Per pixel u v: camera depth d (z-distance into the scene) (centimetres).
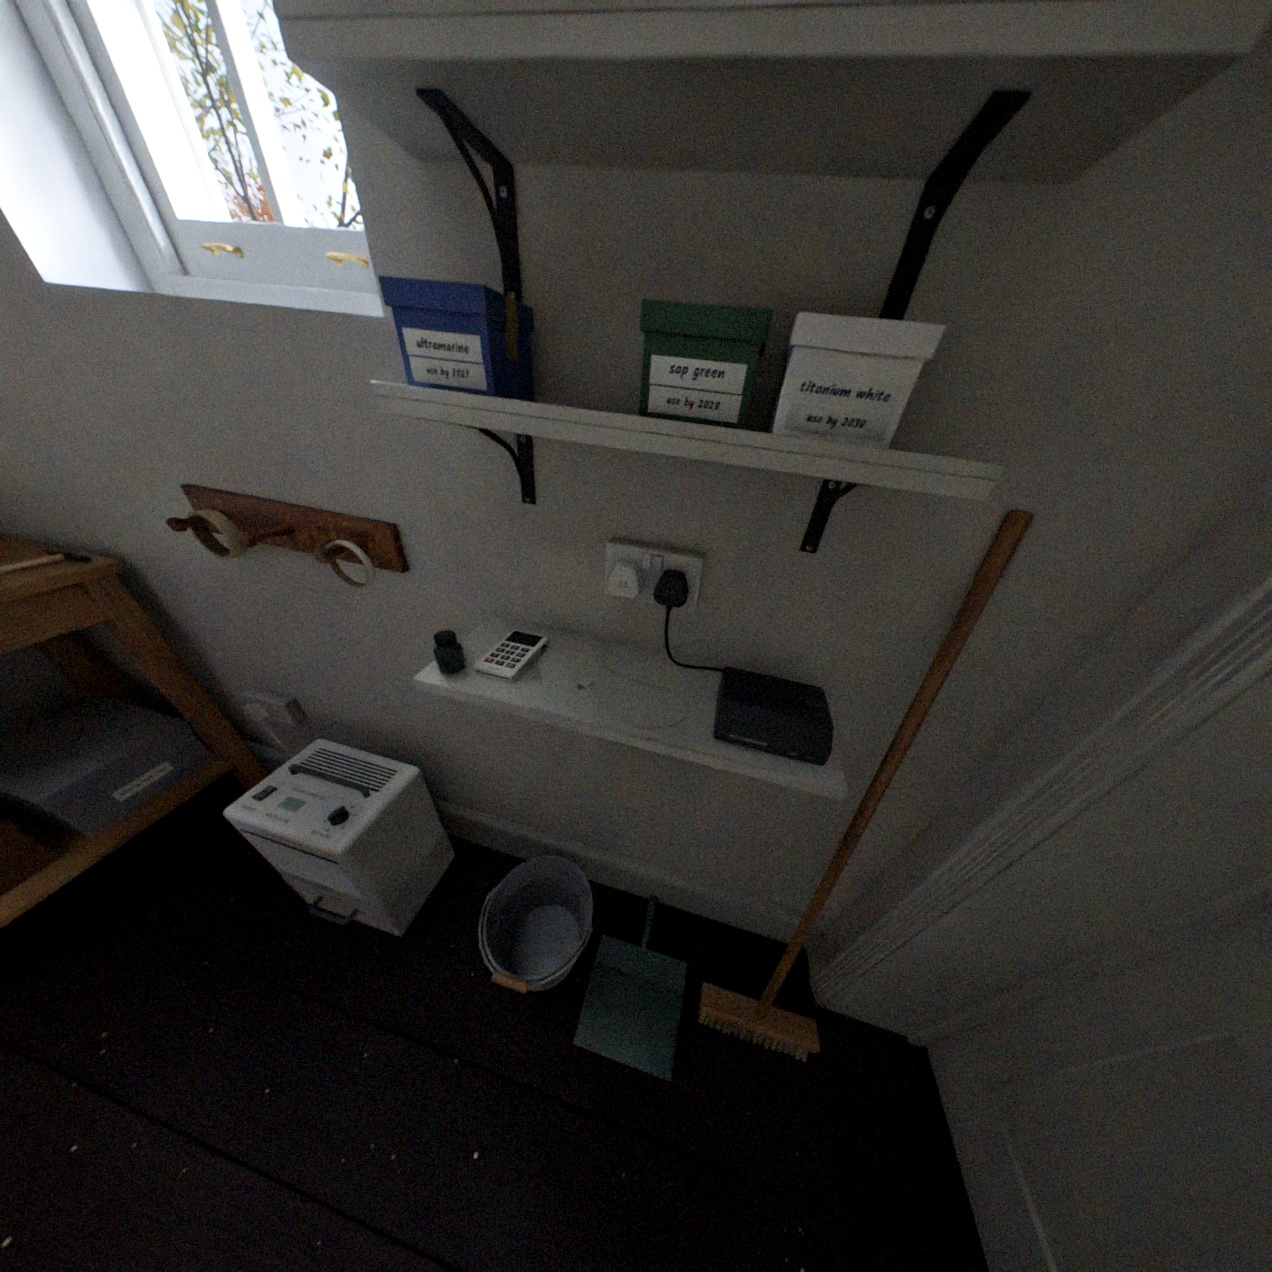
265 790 81.0
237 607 86.6
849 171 31.7
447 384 39.4
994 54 20.8
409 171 39.1
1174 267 31.1
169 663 95.6
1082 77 21.4
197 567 82.2
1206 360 33.3
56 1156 67.6
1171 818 43.1
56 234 55.2
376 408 53.6
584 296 41.3
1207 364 33.4
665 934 105.6
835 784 45.1
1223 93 26.7
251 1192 66.6
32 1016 80.9
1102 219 30.7
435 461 55.8
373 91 29.4
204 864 107.9
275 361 53.4
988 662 52.3
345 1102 75.8
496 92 28.0
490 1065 81.9
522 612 67.3
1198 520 39.2
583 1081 81.4
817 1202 71.9
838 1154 77.0
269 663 96.1
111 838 93.8
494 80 26.9
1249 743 36.7
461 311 35.3
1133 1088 54.8
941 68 21.9
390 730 99.6
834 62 22.3
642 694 55.2
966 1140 76.3
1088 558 43.2
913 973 75.8
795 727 46.7
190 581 85.5
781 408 33.8
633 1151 74.6
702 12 22.2
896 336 29.3
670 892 107.3
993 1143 71.1
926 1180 75.4
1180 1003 51.2
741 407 34.4
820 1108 81.8
